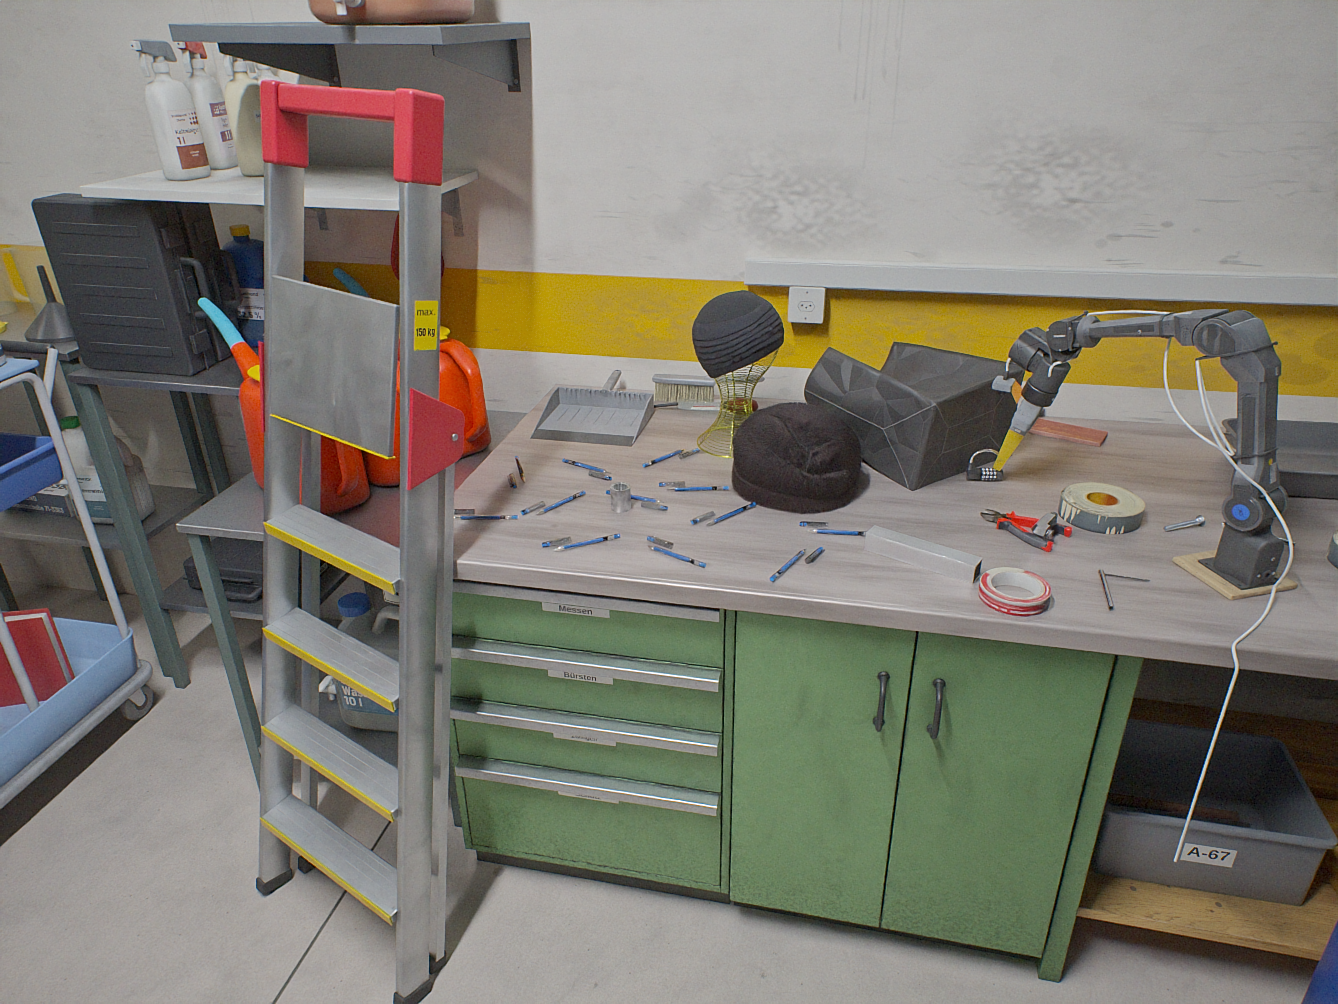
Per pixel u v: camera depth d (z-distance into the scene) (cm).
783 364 235.0
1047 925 182.4
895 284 216.4
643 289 234.0
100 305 226.2
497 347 250.1
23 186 259.0
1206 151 195.3
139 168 249.1
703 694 177.4
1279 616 151.3
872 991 189.6
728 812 189.8
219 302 235.2
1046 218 207.1
